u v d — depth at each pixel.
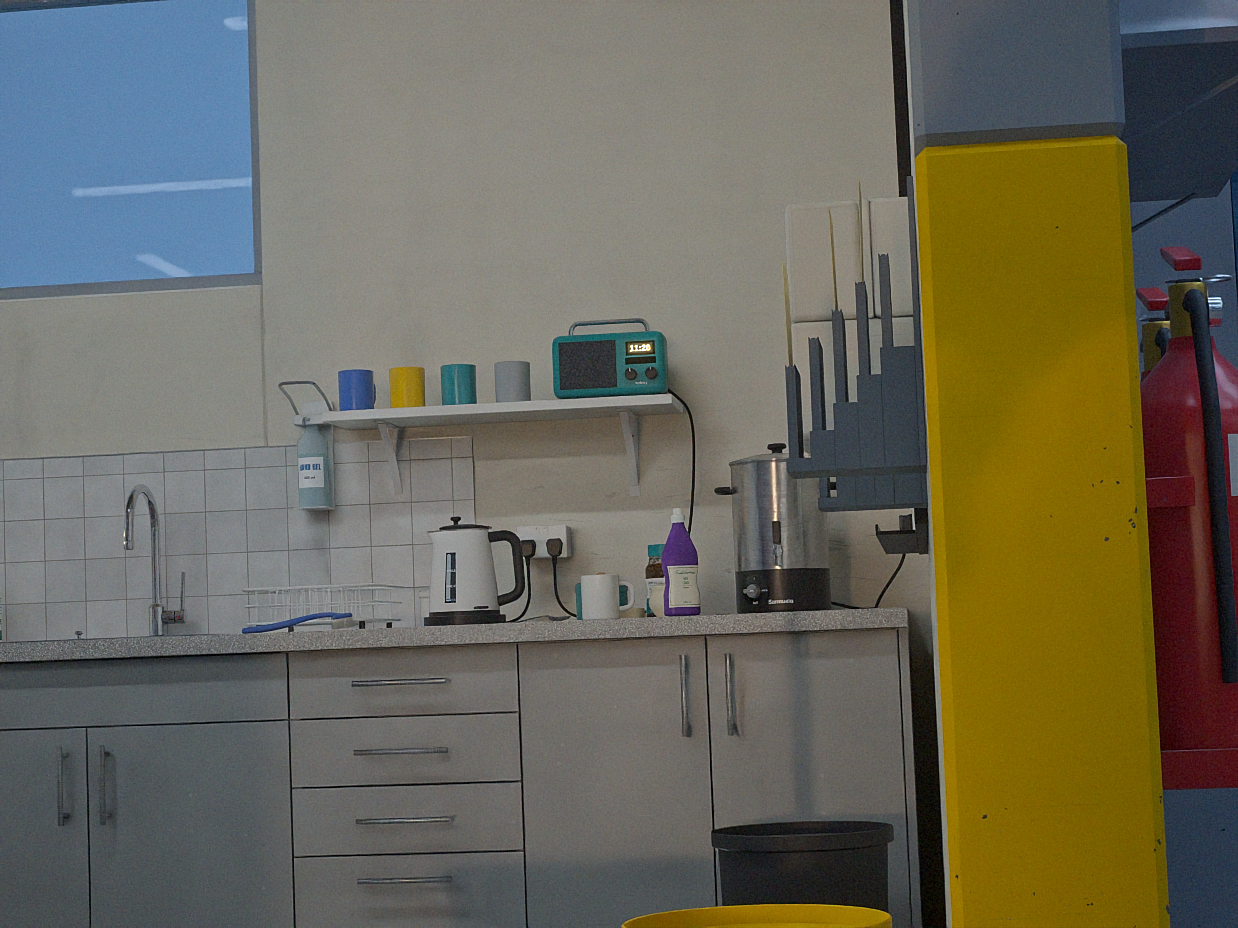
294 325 5.656
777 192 5.529
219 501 5.639
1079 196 1.685
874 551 5.439
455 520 5.223
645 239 5.561
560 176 5.599
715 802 4.885
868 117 5.514
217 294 5.687
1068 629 1.664
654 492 5.515
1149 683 1.656
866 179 5.504
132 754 5.053
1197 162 3.250
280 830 5.000
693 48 5.579
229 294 5.683
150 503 5.554
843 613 4.840
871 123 5.512
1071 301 1.680
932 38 1.706
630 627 4.894
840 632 4.878
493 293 5.599
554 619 4.968
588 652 4.942
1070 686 1.661
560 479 5.546
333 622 5.042
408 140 5.653
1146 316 4.362
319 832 4.988
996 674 1.668
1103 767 1.654
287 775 5.006
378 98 5.670
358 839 4.977
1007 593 1.671
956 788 1.666
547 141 5.609
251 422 5.653
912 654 5.411
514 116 5.624
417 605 5.558
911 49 1.715
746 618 4.865
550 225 5.593
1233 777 1.984
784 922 3.146
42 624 5.673
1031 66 1.696
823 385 2.198
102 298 5.723
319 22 5.703
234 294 5.681
